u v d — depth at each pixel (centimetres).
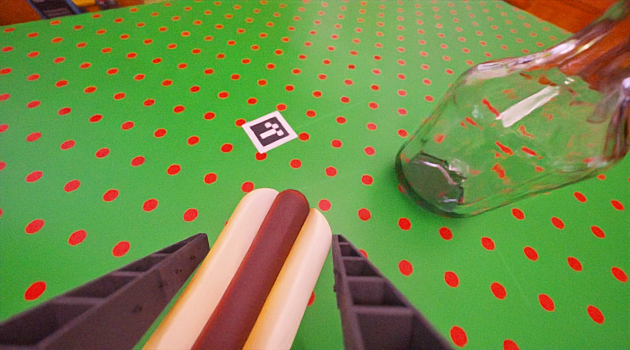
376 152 18.5
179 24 26.9
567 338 12.4
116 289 7.6
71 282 12.0
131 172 15.8
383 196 16.3
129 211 14.3
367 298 7.0
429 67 26.0
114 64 22.0
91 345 5.6
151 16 27.5
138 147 17.0
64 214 13.9
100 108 18.8
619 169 19.5
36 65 21.1
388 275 13.4
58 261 12.5
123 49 23.4
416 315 5.4
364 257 8.3
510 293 13.4
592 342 12.3
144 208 14.5
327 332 11.7
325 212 15.3
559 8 114.8
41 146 16.4
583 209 17.0
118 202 14.6
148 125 18.2
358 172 17.3
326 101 21.4
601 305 13.4
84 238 13.3
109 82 20.6
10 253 12.6
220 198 15.3
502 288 13.5
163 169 16.1
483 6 37.1
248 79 22.3
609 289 14.0
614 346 12.3
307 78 23.1
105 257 12.8
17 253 12.6
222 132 18.4
